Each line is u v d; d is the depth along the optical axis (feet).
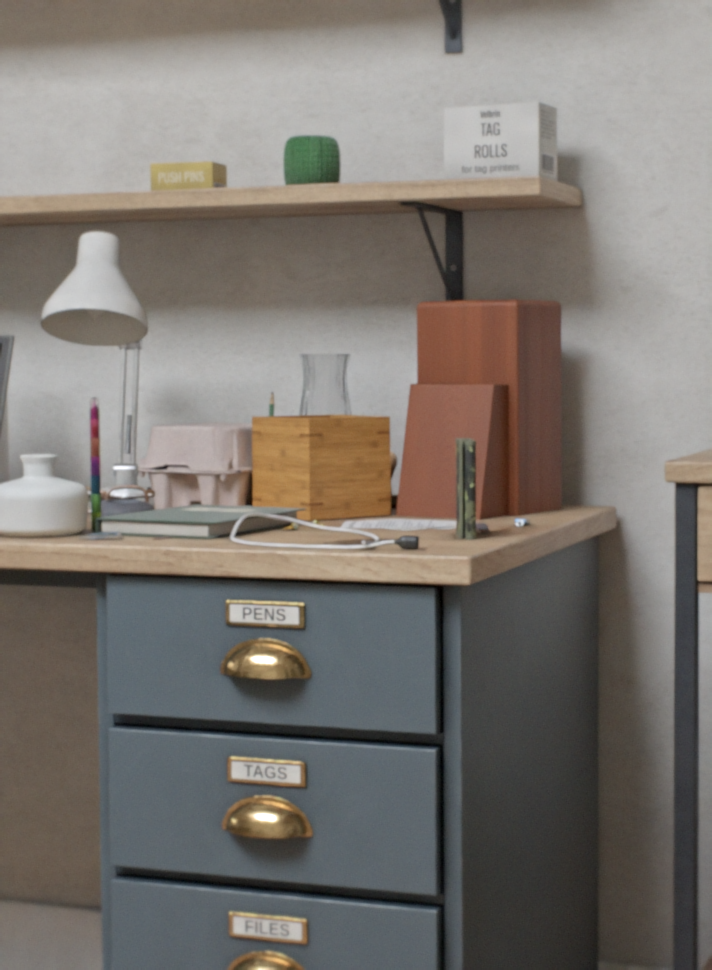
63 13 9.214
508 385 7.887
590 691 8.245
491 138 8.068
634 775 8.487
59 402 9.350
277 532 7.240
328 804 6.618
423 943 6.530
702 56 8.195
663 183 8.284
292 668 6.576
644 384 8.366
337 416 8.150
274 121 8.879
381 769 6.544
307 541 6.885
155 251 9.125
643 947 8.520
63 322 8.205
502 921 7.011
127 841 6.894
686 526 7.206
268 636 6.657
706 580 7.190
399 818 6.532
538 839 7.471
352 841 6.596
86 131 9.211
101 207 8.397
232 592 6.693
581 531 7.776
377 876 6.573
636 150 8.315
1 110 9.360
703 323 8.262
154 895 6.870
